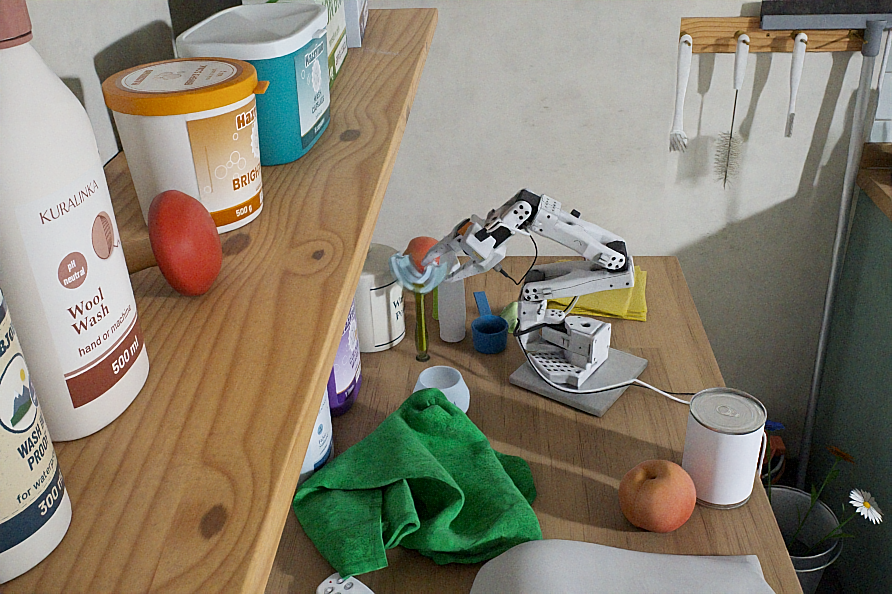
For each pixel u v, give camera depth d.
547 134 1.411
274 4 0.810
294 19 0.754
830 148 1.863
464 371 1.208
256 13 0.783
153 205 0.509
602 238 1.118
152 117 0.562
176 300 0.535
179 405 0.439
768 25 1.704
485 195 1.470
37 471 0.337
